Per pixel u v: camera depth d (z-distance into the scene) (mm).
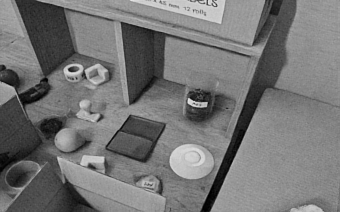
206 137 863
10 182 699
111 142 812
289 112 786
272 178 637
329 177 647
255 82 910
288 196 607
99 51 1086
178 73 1011
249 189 614
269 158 675
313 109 800
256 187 618
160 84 1020
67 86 985
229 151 1227
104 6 688
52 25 955
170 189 736
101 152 803
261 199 599
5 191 662
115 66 1077
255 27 566
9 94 683
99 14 684
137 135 834
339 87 805
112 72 1051
